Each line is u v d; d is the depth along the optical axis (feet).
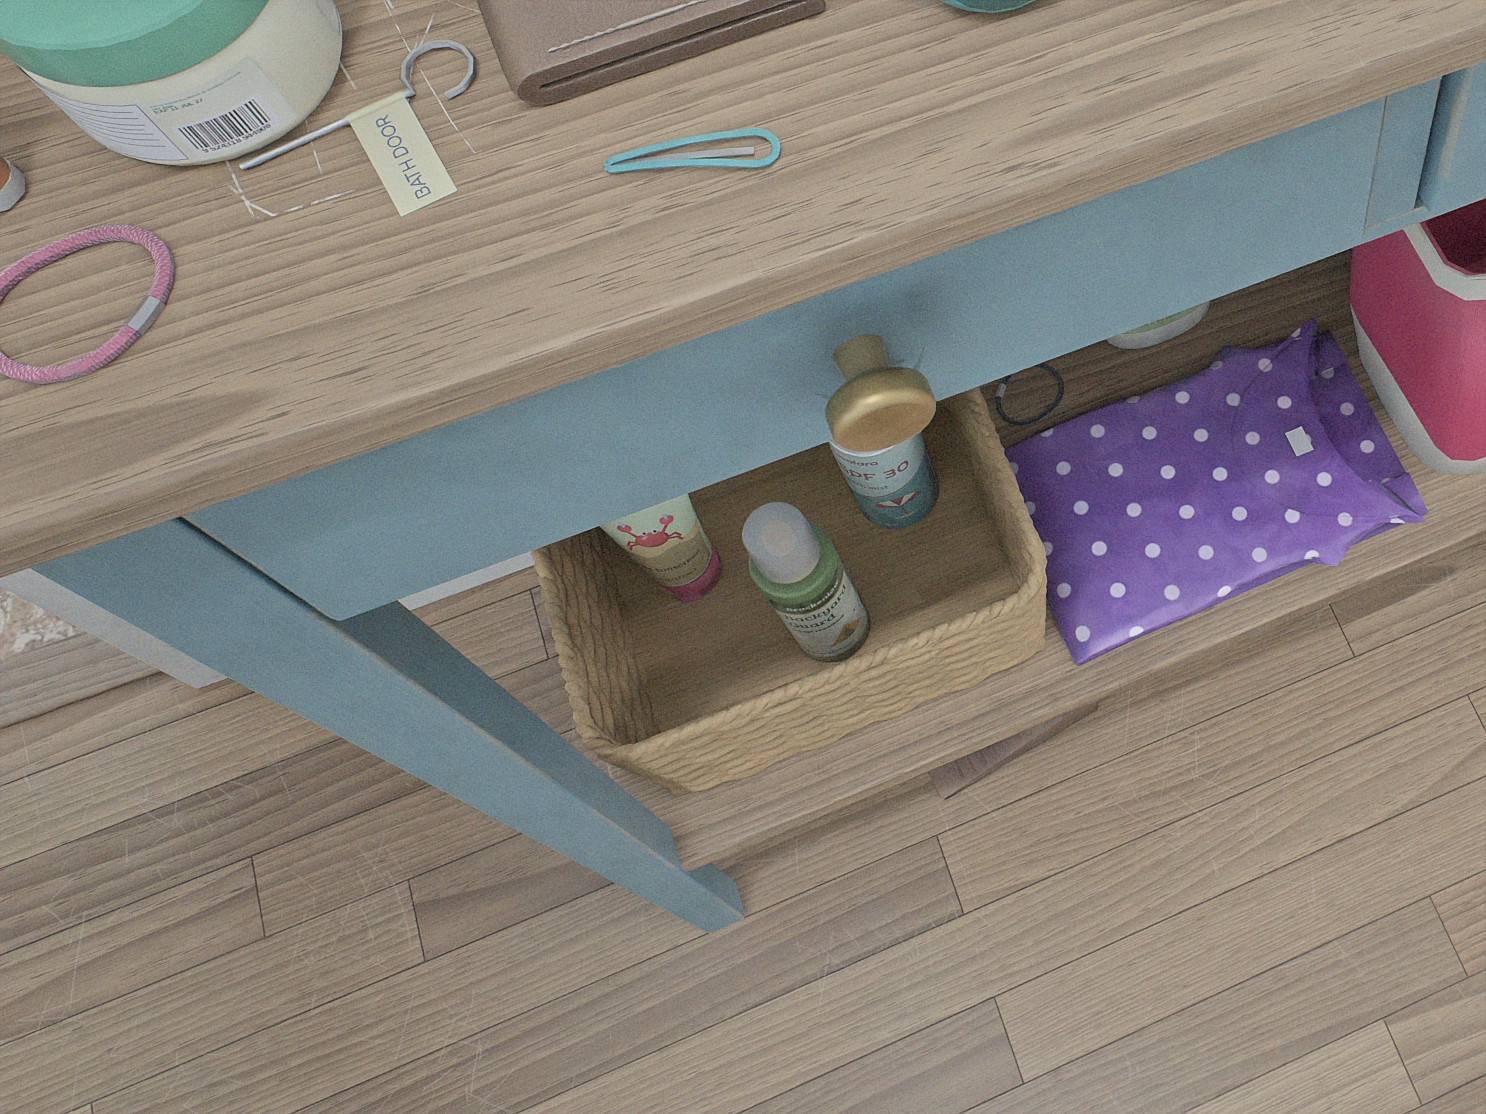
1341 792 3.877
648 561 3.249
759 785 3.297
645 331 1.523
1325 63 1.648
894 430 1.762
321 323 1.498
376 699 2.053
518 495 1.760
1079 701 3.393
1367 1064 3.618
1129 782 3.878
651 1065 3.594
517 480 1.735
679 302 1.521
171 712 3.916
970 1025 3.638
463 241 1.538
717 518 3.518
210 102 1.490
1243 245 1.945
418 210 1.552
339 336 1.493
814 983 3.671
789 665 3.380
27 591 3.355
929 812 3.839
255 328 1.494
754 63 1.635
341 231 1.541
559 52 1.566
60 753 3.870
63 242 1.515
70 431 1.447
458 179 1.568
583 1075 3.584
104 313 1.498
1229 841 3.822
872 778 3.307
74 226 1.537
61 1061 3.586
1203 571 3.450
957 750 3.341
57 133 1.581
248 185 1.560
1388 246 3.193
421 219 1.548
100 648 3.967
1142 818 3.842
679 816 3.268
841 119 1.607
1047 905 3.752
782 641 3.402
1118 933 3.728
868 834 3.815
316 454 1.480
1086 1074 3.599
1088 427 3.594
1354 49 1.657
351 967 3.674
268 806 3.823
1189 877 3.785
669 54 1.615
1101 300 1.917
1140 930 3.732
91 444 1.442
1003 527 3.355
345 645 1.905
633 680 3.300
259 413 1.458
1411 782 3.890
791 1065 3.598
